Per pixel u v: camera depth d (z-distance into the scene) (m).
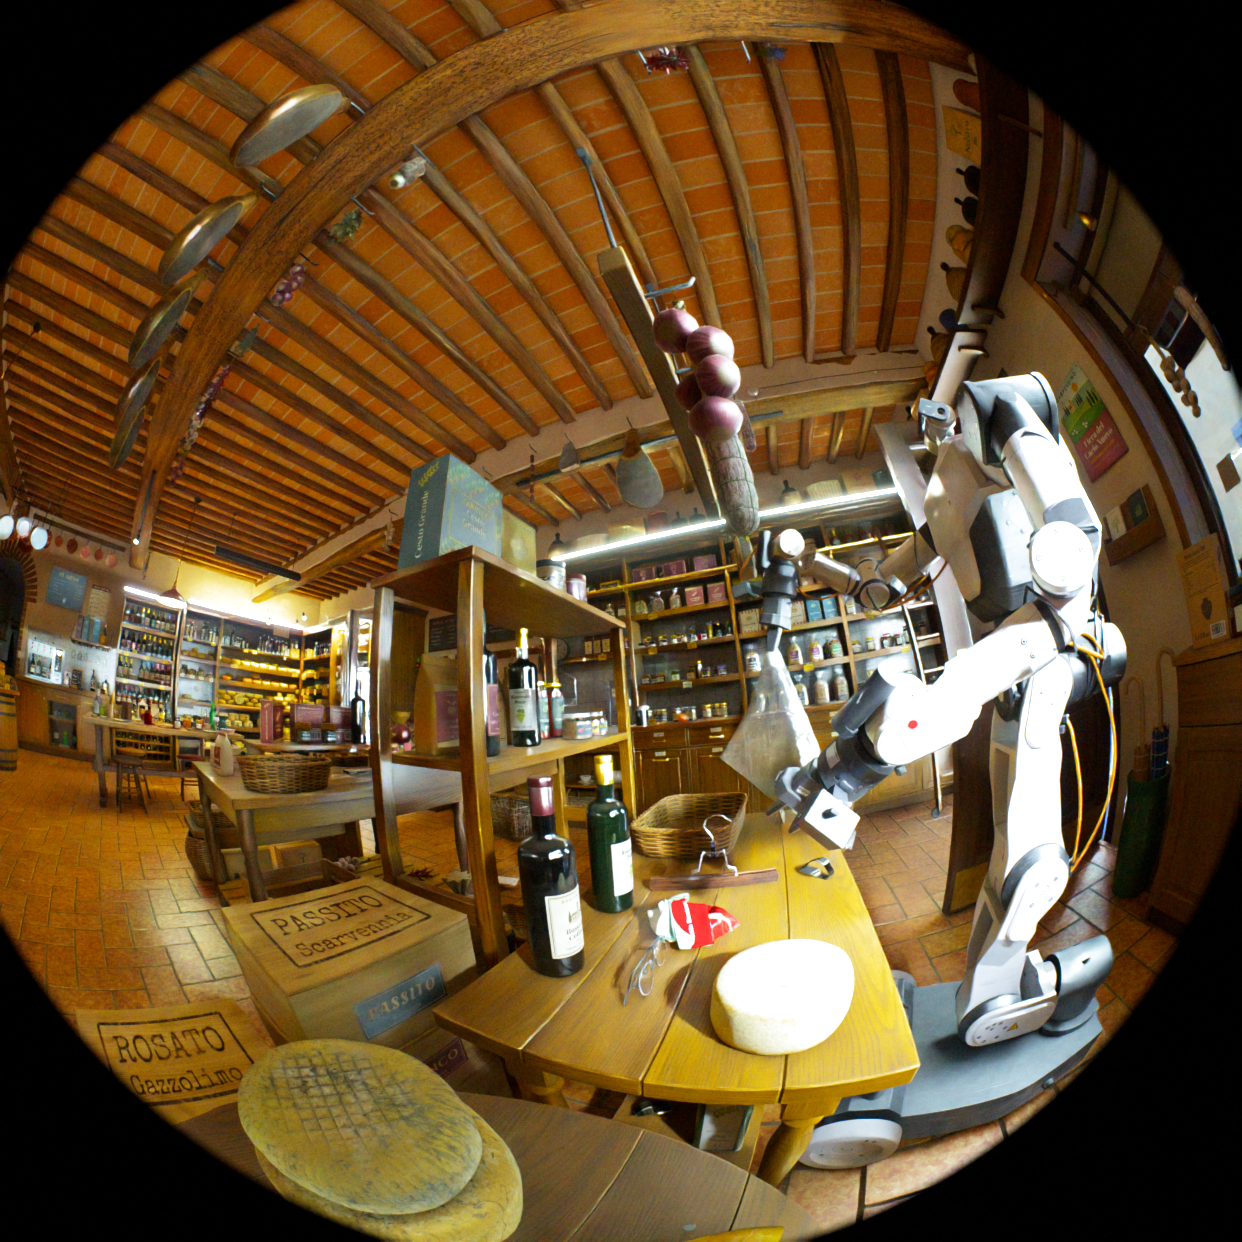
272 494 2.964
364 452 2.738
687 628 3.458
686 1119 0.244
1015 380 0.254
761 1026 0.183
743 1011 0.203
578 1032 0.244
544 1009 0.286
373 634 0.748
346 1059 0.086
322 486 3.036
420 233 1.155
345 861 1.378
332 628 4.903
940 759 1.960
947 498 0.445
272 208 0.577
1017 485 0.266
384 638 0.749
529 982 0.342
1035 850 0.250
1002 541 0.367
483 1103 0.134
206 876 1.008
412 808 0.714
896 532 2.825
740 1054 0.178
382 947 0.335
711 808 1.048
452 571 0.726
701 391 0.426
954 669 0.293
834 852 0.618
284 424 2.154
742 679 2.914
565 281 1.594
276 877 0.942
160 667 3.173
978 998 0.184
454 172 0.885
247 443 2.211
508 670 0.960
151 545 2.993
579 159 0.908
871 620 2.796
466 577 0.666
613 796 0.625
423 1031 0.292
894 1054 0.099
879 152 0.561
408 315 1.580
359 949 0.316
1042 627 0.209
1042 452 0.218
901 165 0.554
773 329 1.877
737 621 3.288
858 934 0.323
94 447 1.256
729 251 1.382
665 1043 0.216
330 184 0.599
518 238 1.304
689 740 2.795
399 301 1.482
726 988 0.244
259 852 1.273
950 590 1.057
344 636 4.533
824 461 3.245
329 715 1.451
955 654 1.006
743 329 1.906
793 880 0.551
